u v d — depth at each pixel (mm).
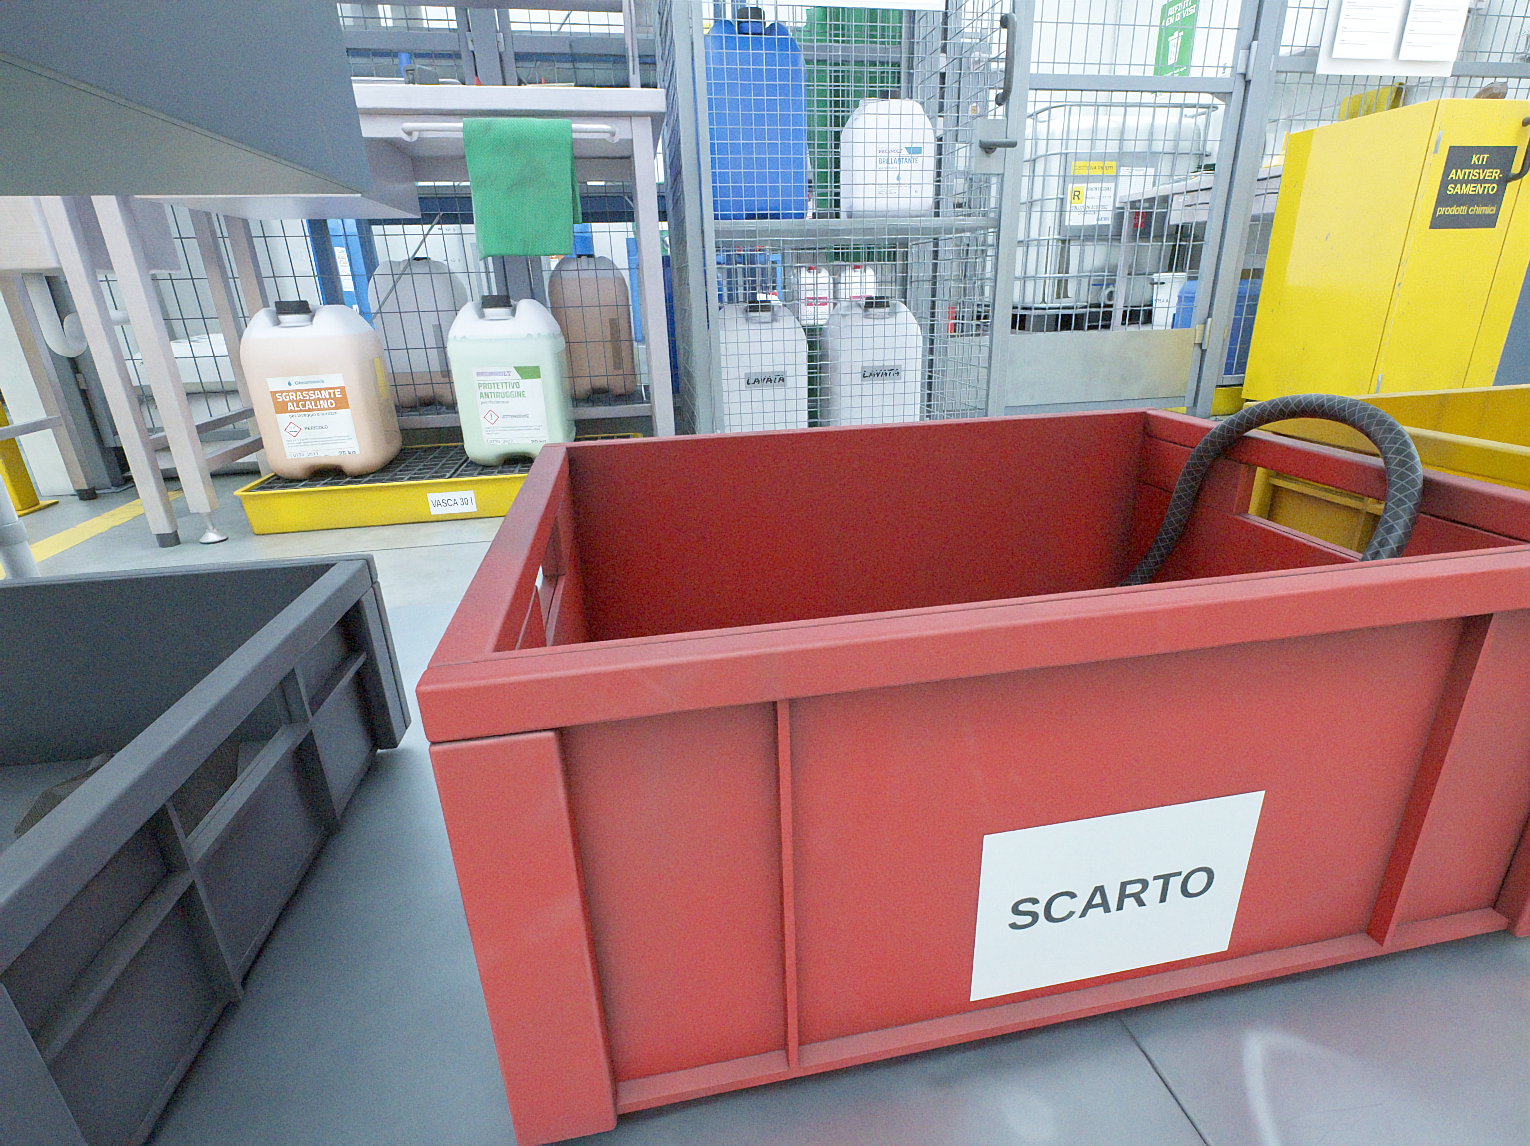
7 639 397
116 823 221
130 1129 231
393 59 1955
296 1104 256
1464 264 2120
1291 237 2432
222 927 283
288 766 338
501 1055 216
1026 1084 256
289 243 2563
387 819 395
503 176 1452
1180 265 4414
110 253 1447
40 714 413
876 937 243
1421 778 264
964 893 244
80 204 1521
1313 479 381
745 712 205
